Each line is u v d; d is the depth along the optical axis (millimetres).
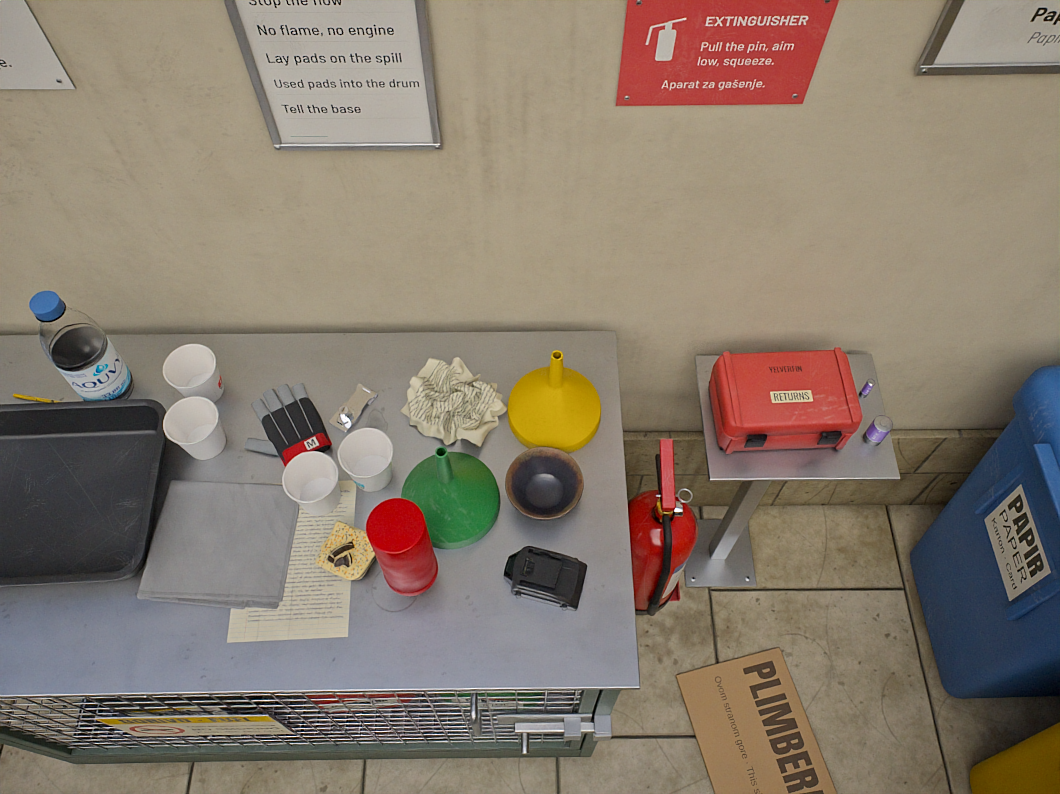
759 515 2418
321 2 1066
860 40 1128
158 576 1391
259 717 1591
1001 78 1184
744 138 1272
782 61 1151
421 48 1118
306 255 1495
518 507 1396
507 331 1703
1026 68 1157
